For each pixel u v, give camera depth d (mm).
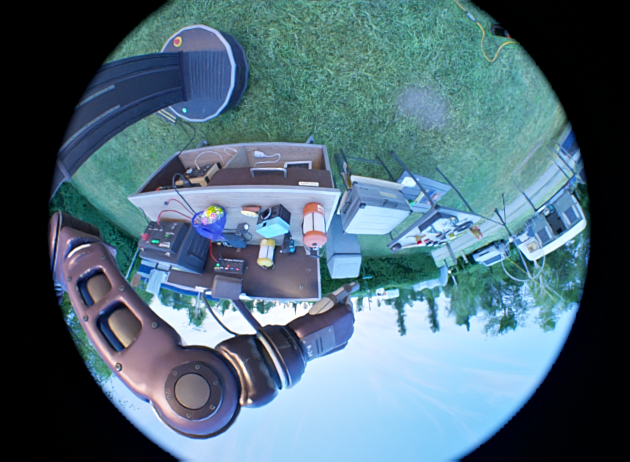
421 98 537
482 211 1735
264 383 50
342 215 892
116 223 1293
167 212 414
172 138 610
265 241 656
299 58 403
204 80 292
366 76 488
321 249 2857
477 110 439
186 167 629
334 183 1147
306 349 93
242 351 63
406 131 772
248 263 678
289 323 113
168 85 194
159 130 501
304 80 518
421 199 1062
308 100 626
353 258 1368
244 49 307
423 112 618
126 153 470
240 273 616
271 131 777
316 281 682
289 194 411
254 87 511
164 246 365
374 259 3422
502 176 909
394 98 575
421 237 766
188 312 7238
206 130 662
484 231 2829
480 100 367
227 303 41055
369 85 533
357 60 411
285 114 688
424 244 1007
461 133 665
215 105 414
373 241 2609
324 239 393
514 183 927
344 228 839
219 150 596
